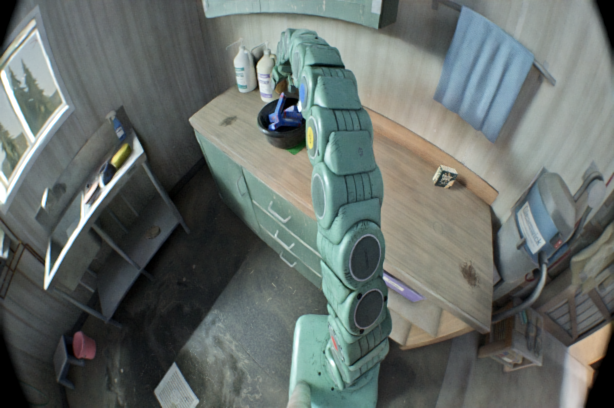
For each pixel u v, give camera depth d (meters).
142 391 0.796
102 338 0.906
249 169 0.897
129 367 0.867
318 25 0.876
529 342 0.527
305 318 0.583
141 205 1.518
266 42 0.980
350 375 0.321
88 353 0.703
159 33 1.105
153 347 1.029
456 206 0.727
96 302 1.080
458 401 0.783
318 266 1.053
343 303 0.284
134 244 1.310
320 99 0.289
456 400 0.792
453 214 0.704
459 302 0.497
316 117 0.283
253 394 0.973
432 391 0.888
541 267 0.335
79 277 0.647
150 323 1.134
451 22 0.490
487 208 0.712
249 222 1.499
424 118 0.803
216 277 1.437
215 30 1.347
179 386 0.917
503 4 0.294
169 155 1.686
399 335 1.086
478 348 0.971
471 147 0.689
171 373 0.953
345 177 0.276
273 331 1.232
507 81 0.383
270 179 0.820
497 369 0.800
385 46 0.740
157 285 1.333
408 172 0.843
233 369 1.057
